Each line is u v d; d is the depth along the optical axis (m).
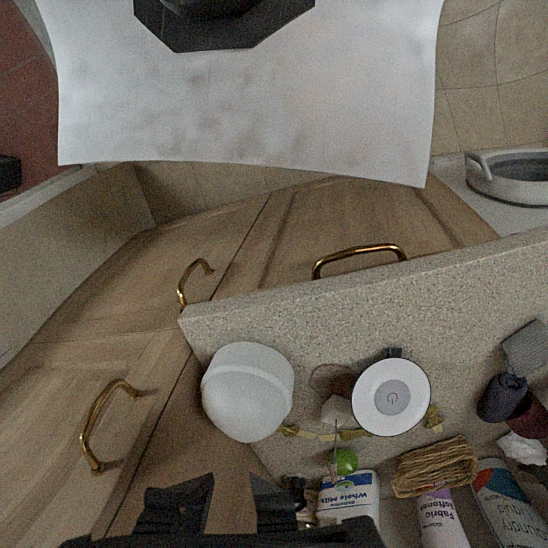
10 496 0.262
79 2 0.284
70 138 0.363
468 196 0.704
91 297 0.767
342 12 0.263
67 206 0.907
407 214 0.625
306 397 0.477
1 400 0.433
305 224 0.742
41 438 0.322
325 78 0.304
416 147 0.320
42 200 0.986
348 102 0.312
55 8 0.290
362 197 0.796
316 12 0.267
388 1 0.248
